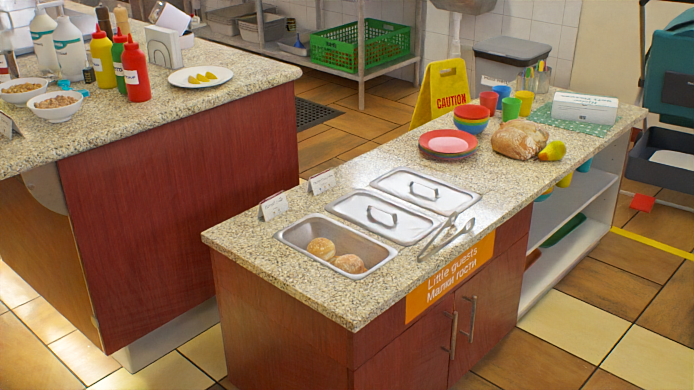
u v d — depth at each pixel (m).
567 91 2.757
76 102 1.825
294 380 1.781
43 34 2.196
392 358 1.691
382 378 1.686
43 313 2.518
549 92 2.750
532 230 2.357
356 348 1.542
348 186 2.037
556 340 2.341
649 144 3.399
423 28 4.567
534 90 2.643
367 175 2.101
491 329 2.135
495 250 1.957
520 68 3.685
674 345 2.309
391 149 2.273
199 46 2.507
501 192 1.988
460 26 4.354
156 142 1.942
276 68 2.253
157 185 1.995
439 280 1.747
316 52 4.437
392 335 1.652
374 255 1.760
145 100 1.979
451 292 1.825
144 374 2.222
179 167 2.035
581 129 2.398
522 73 2.687
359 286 1.583
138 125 1.852
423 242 1.750
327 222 1.859
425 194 1.988
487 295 2.021
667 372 2.194
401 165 2.161
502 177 2.075
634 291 2.584
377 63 4.415
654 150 3.361
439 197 1.968
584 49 3.837
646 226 3.008
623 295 2.563
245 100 2.147
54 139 1.744
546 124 2.446
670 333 2.364
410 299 1.661
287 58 4.646
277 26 4.996
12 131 1.797
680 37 2.710
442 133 2.306
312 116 4.233
